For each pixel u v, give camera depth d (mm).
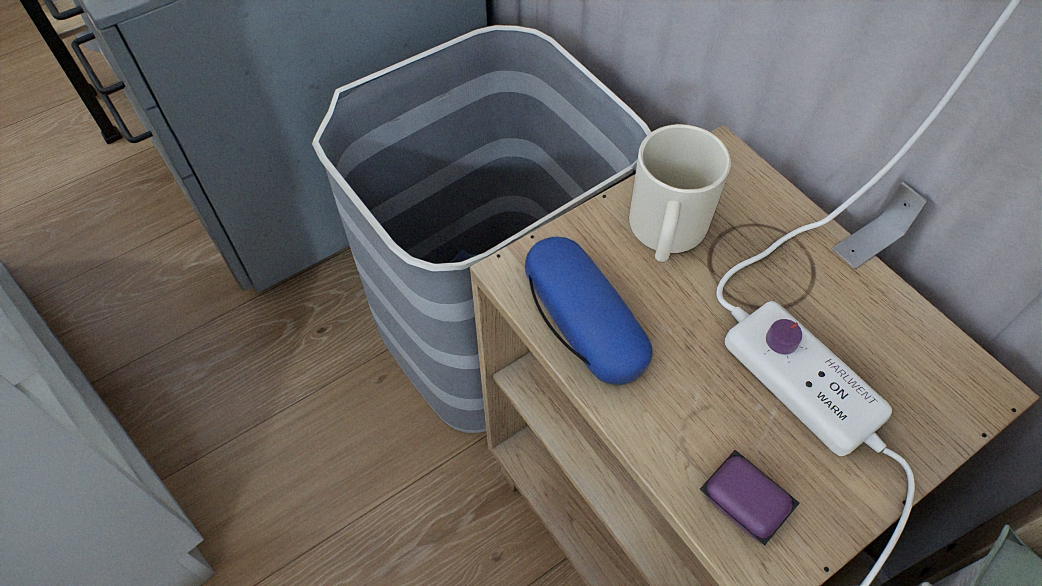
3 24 1789
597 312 673
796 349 669
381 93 987
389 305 1041
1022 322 728
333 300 1390
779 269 747
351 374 1311
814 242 764
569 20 1116
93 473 801
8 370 643
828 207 870
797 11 749
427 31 1178
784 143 878
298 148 1191
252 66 1041
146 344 1340
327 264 1432
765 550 605
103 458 798
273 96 1095
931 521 993
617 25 1031
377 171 1074
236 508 1188
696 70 944
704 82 921
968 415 666
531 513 1185
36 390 806
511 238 837
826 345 702
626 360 652
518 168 1244
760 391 678
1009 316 728
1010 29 602
